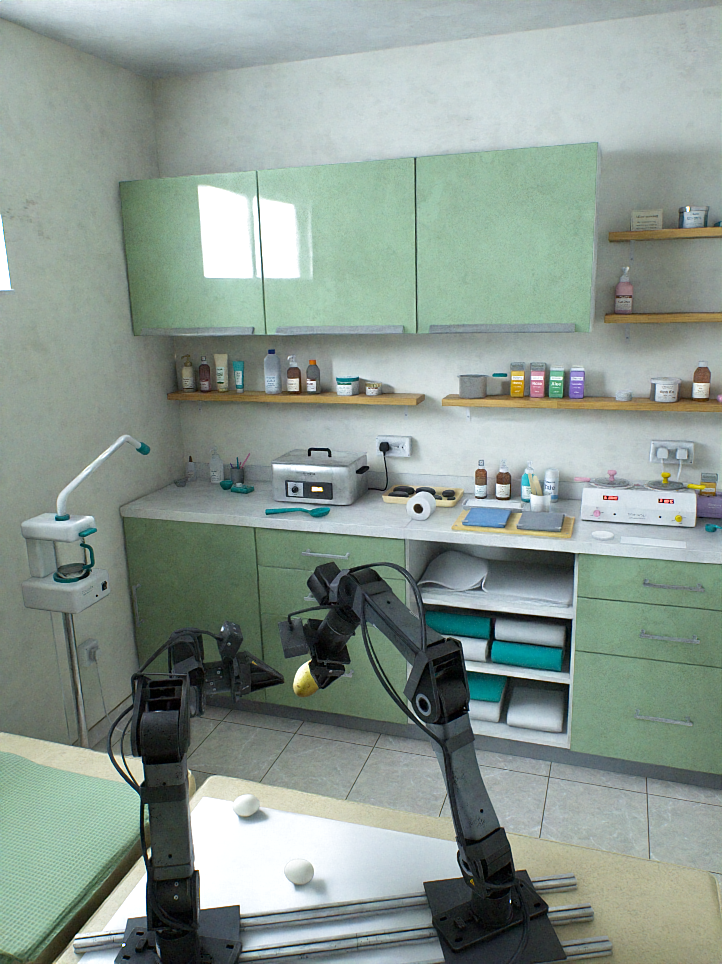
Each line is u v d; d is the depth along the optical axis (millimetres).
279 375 3269
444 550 3280
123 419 3149
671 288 2769
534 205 2552
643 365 2861
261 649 3094
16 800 1629
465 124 2858
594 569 2581
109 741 1249
